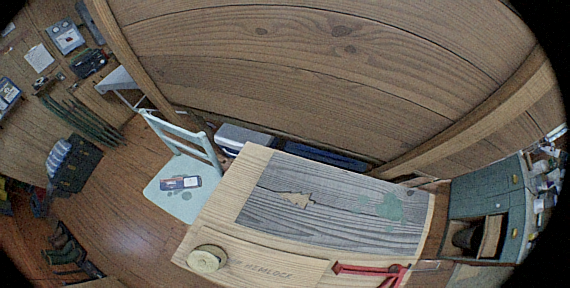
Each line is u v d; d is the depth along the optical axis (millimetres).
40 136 721
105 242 811
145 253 827
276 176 503
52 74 636
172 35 279
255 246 390
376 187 469
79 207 964
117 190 1131
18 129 449
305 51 244
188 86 479
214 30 248
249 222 421
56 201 933
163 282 681
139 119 1610
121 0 164
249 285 307
